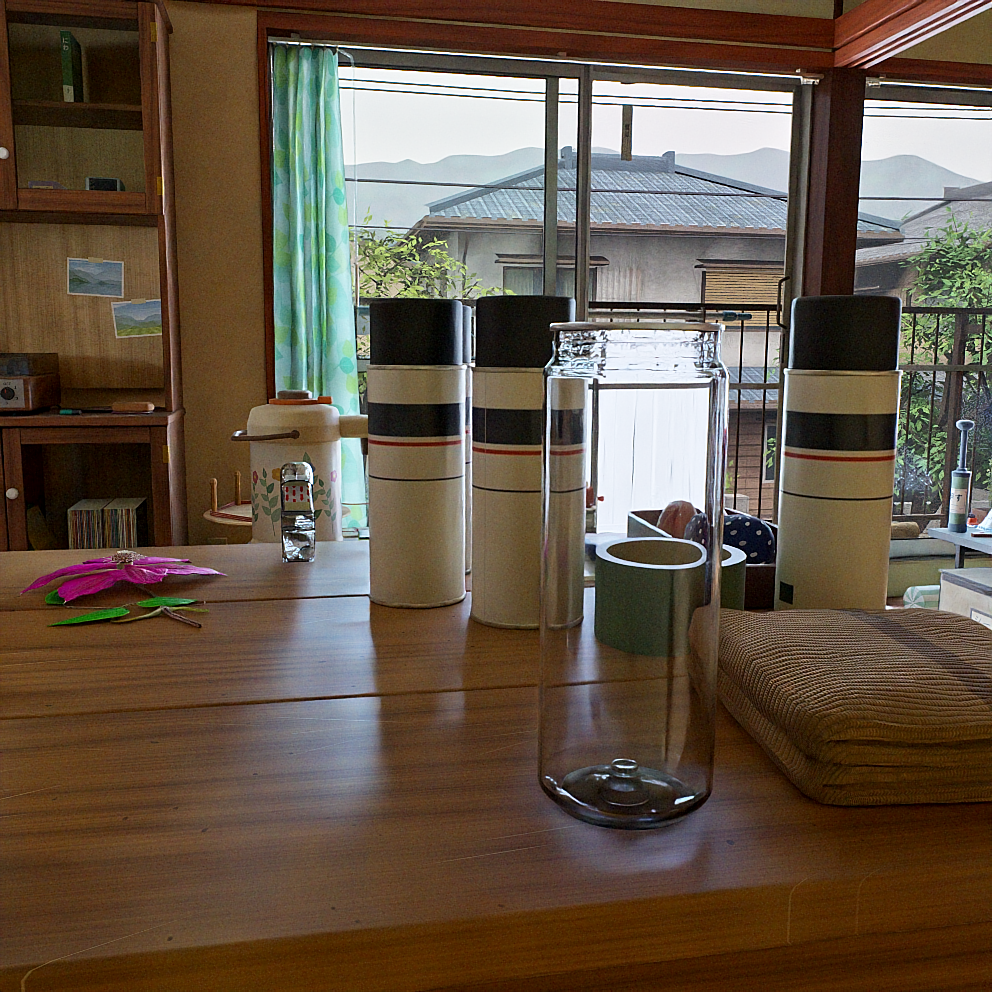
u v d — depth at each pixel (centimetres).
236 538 294.9
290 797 37.1
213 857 32.7
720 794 37.6
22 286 270.1
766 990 35.6
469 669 52.2
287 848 33.3
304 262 286.5
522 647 56.2
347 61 291.3
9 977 26.7
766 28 302.7
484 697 47.9
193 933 28.4
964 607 288.8
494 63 299.8
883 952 36.4
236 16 274.5
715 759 40.8
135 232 273.8
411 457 62.9
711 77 319.3
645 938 30.4
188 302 282.7
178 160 276.8
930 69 317.5
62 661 53.1
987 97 336.8
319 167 290.1
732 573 55.2
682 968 34.8
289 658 53.9
